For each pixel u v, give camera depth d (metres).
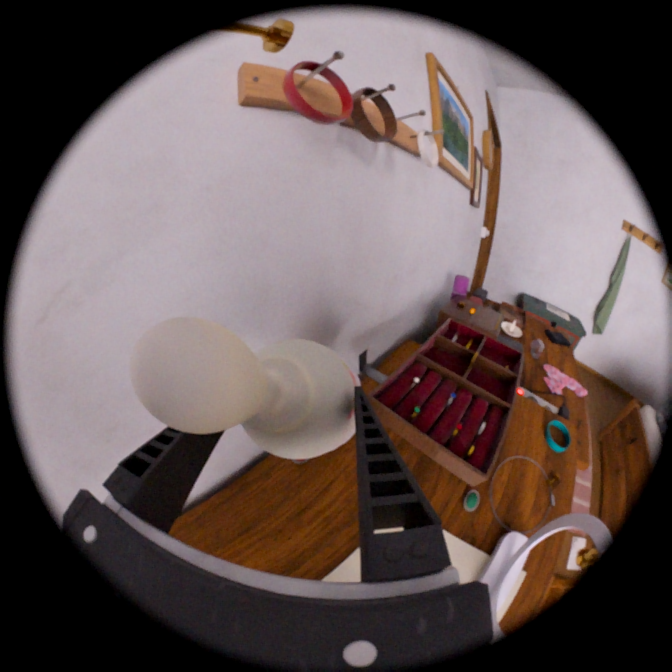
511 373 0.222
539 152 0.712
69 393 0.062
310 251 0.209
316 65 0.057
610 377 0.925
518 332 0.627
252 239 0.156
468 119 0.321
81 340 0.069
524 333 0.638
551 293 1.354
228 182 0.115
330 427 0.095
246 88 0.061
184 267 0.123
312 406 0.088
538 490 0.158
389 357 0.438
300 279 0.216
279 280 0.197
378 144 0.193
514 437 0.243
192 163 0.086
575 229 0.857
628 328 0.645
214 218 0.123
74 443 0.063
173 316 0.131
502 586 0.064
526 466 0.196
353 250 0.257
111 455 0.099
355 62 0.090
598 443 0.601
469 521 0.162
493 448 0.156
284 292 0.208
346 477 0.241
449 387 0.226
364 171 0.204
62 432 0.052
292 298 0.220
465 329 0.323
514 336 0.607
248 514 0.191
